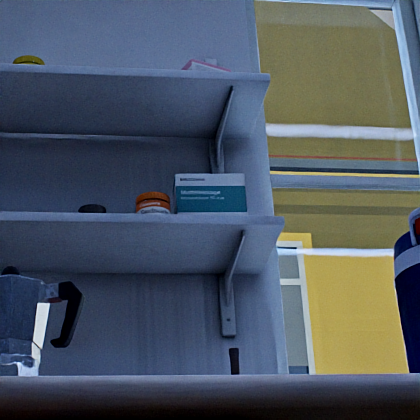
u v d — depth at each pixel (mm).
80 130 2146
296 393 1257
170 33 2326
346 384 1270
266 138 2595
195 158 2193
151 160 2176
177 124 2147
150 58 2288
